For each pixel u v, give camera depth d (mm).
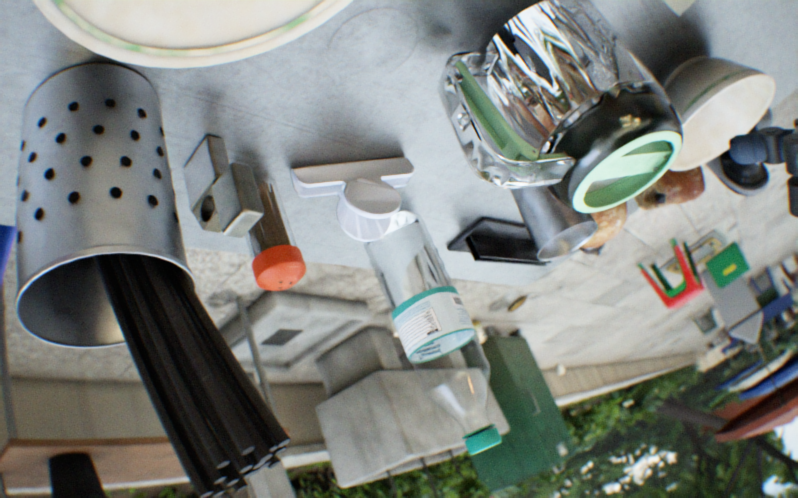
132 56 244
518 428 2960
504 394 3041
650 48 442
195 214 352
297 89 349
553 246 572
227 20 262
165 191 259
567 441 3171
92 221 214
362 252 589
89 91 248
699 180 594
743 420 7826
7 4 199
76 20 208
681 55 467
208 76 308
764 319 7371
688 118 443
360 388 2253
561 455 2988
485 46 376
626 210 657
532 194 537
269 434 213
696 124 545
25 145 240
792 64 561
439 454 2869
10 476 1038
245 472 213
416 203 541
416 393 2337
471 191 561
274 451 225
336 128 400
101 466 1202
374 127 415
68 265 283
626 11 386
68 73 251
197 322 241
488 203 599
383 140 434
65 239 207
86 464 1037
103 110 246
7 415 916
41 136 234
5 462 939
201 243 459
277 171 417
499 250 659
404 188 509
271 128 372
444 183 528
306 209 478
